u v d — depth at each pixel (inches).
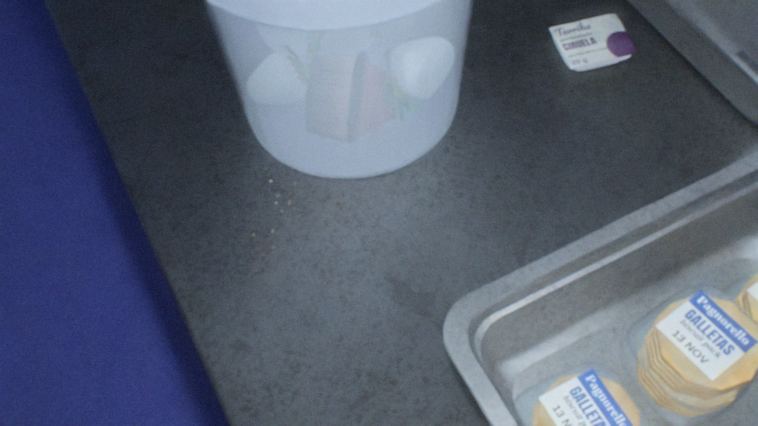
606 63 25.70
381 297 22.19
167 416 57.95
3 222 67.42
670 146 24.54
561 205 23.56
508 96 25.83
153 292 63.36
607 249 19.87
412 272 22.56
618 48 25.81
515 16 27.71
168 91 26.49
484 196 23.83
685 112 25.21
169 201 24.16
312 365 21.20
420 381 20.86
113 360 60.42
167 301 62.89
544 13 27.74
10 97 74.82
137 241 65.92
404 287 22.32
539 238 22.99
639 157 24.36
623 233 19.97
